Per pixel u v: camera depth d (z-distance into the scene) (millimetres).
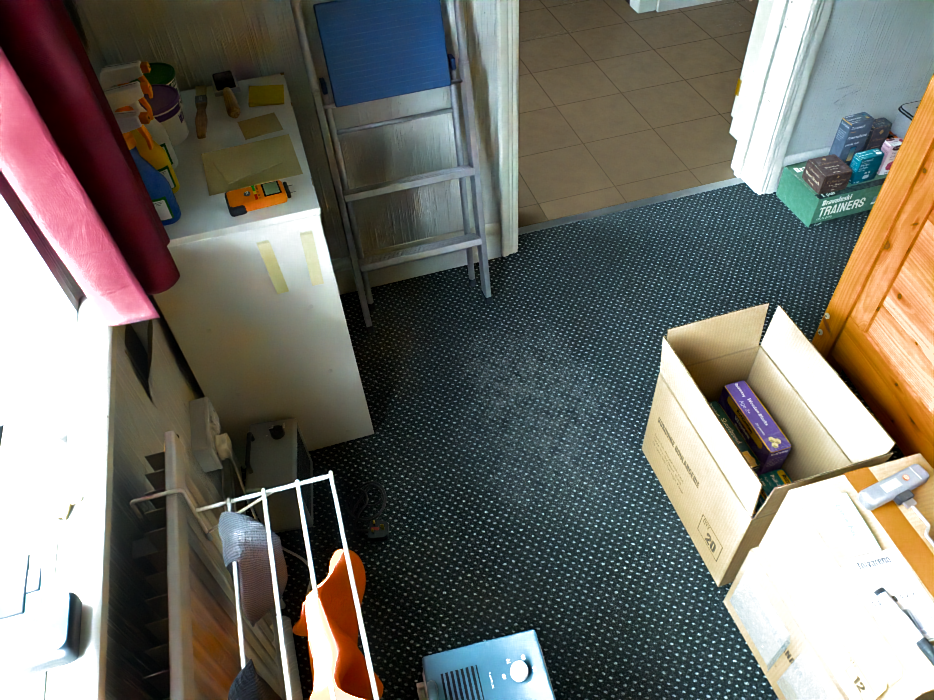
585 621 1619
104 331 1038
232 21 1683
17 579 666
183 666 859
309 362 1711
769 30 2319
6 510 850
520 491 1844
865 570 1179
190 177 1500
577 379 2078
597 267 2386
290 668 1522
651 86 3133
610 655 1568
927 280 1490
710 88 3101
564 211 2588
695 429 1567
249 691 873
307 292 1557
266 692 912
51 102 816
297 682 1514
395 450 1943
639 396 2028
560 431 1961
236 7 1664
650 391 2038
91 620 758
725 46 3340
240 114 1658
